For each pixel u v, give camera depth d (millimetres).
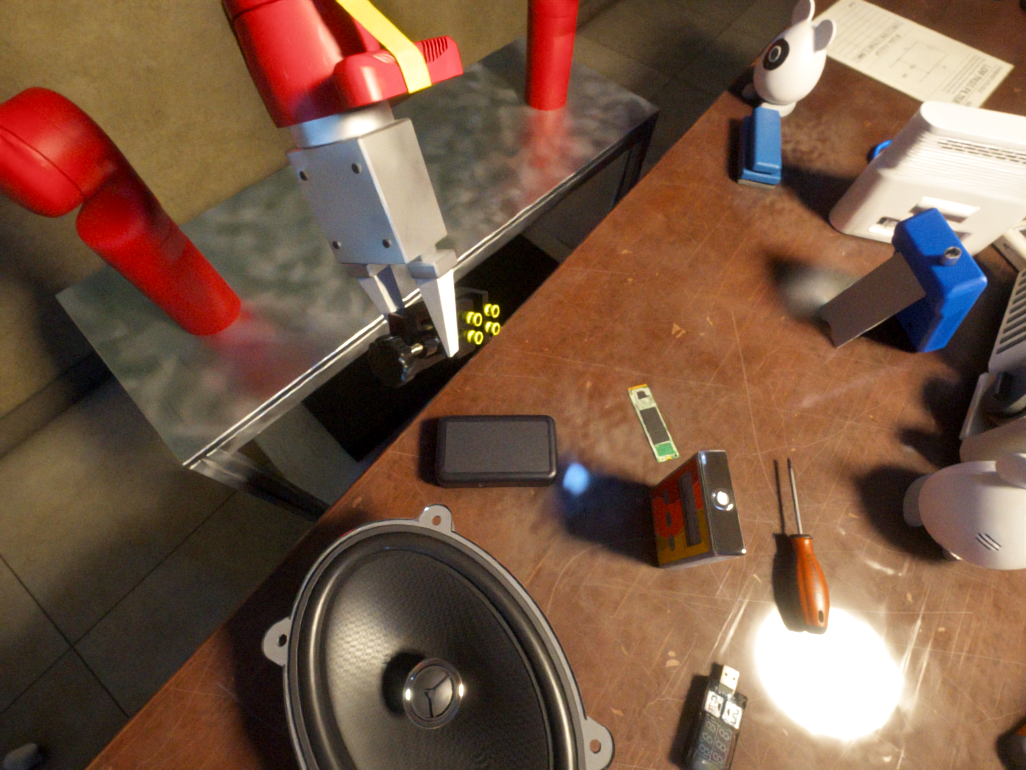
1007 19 828
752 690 359
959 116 460
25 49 916
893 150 493
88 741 1034
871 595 393
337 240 324
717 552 289
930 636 381
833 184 619
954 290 388
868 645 376
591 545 403
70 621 1135
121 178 507
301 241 796
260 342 705
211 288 659
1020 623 388
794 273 548
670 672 363
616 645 369
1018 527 337
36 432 1341
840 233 579
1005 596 397
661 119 2084
